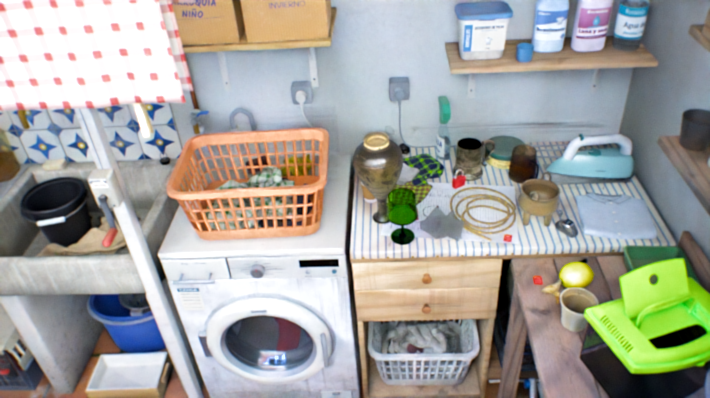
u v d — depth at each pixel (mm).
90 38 774
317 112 2180
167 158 2280
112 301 2660
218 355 2089
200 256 1857
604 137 1918
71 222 2169
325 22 1686
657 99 1875
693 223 1672
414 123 2200
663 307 1274
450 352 2335
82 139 2258
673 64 1760
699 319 1319
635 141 2057
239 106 2171
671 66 1773
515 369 1970
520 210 1884
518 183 2002
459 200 1942
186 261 1869
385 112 2174
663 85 1830
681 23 1702
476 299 1912
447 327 2408
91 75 804
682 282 1333
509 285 2163
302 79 2100
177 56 825
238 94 2141
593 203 1874
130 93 830
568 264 1618
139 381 2478
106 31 771
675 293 1329
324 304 1983
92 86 814
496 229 1814
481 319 2176
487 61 1857
